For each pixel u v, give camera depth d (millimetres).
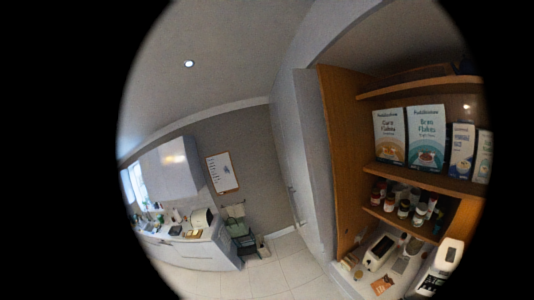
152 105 304
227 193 1409
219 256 867
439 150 237
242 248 1320
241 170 1567
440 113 211
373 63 412
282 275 1044
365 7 123
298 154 767
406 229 312
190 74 423
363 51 318
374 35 214
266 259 1335
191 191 940
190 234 733
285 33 463
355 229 623
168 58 170
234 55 507
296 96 430
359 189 577
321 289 771
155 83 199
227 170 1460
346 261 580
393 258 439
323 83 426
